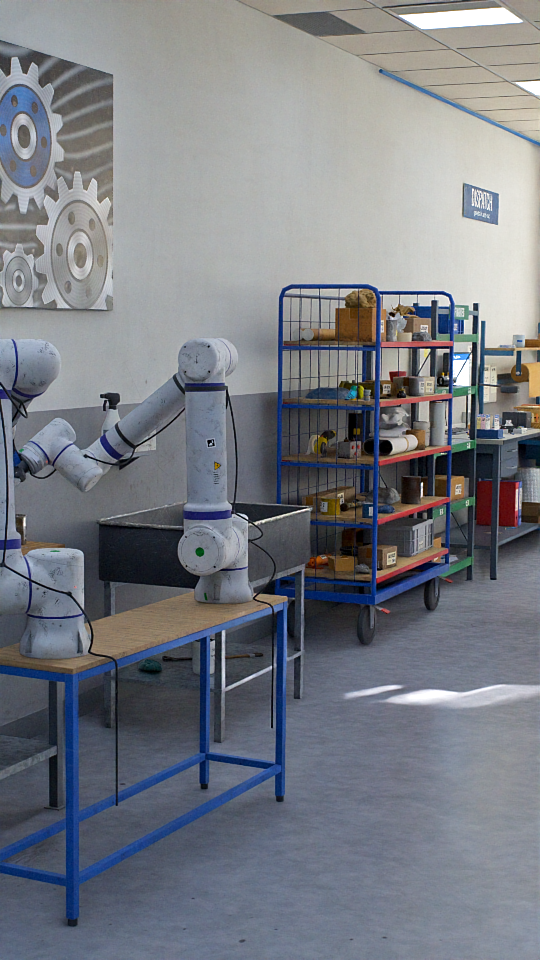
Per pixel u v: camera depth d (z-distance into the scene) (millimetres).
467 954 3995
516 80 9667
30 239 5826
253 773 5611
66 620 4210
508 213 12039
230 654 6643
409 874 4582
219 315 7418
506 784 5506
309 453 8134
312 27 8045
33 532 6002
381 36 8275
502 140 11785
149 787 5059
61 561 4189
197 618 4805
